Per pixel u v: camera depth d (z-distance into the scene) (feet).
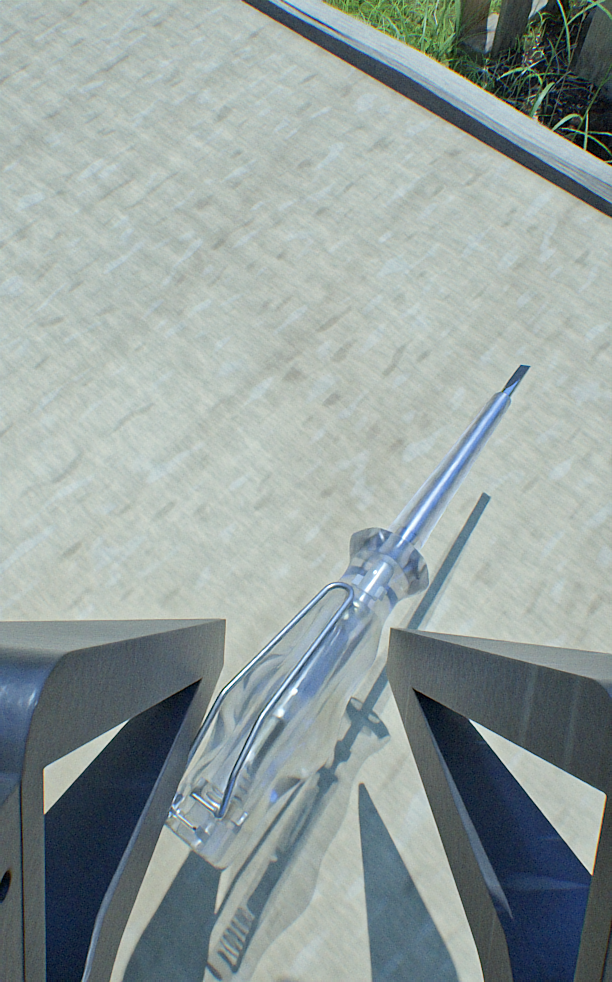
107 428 0.699
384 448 0.684
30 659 0.176
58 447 0.691
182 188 0.838
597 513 0.650
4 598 0.627
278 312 0.757
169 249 0.798
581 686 0.192
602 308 0.750
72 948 0.226
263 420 0.700
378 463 0.677
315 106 0.895
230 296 0.767
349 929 0.515
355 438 0.689
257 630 0.610
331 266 0.782
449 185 0.832
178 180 0.844
